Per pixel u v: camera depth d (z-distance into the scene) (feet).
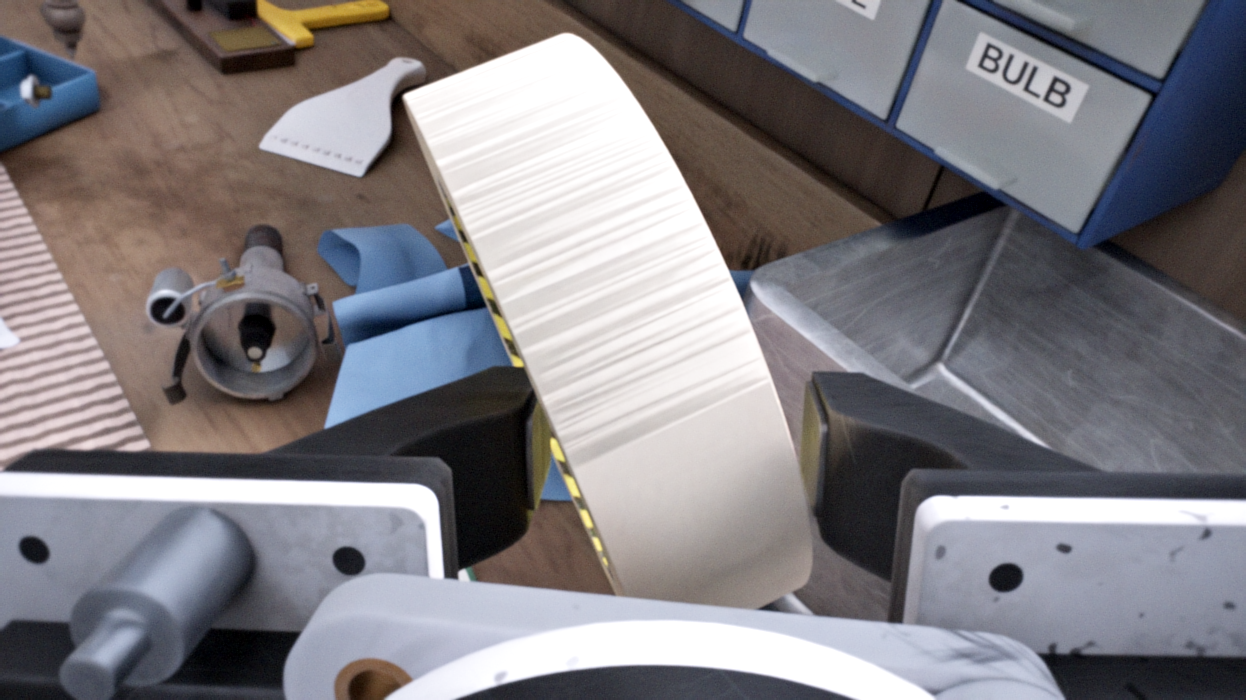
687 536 0.439
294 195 2.332
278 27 2.988
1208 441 1.331
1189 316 1.302
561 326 0.408
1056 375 1.487
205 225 2.171
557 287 0.410
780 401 1.133
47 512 0.268
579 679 0.168
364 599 0.210
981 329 1.569
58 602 0.278
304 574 0.270
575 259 0.413
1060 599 0.261
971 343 1.593
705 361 0.417
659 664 0.170
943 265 1.415
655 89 2.343
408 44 3.153
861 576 1.113
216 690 0.253
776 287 1.131
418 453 0.401
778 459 0.437
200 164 2.364
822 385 0.475
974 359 1.597
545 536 1.654
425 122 0.463
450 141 0.447
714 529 0.443
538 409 0.471
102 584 0.227
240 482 0.275
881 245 1.258
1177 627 0.263
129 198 2.198
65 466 0.285
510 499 0.448
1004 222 1.468
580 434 0.409
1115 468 1.455
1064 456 0.378
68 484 0.273
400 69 2.825
